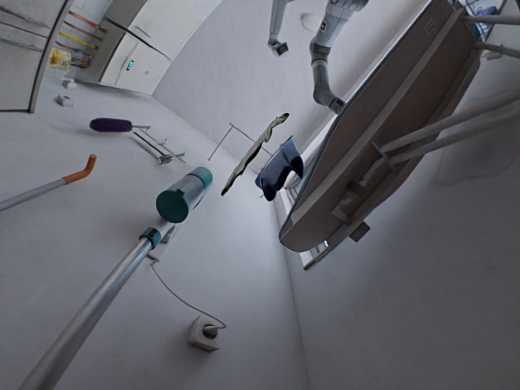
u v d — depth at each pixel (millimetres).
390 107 361
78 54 653
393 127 412
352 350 345
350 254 601
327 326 467
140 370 190
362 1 289
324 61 583
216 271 554
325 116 1981
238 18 1517
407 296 330
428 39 303
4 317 86
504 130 247
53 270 202
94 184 436
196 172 524
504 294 141
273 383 309
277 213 1470
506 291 140
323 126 1854
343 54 1685
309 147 1876
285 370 361
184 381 220
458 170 366
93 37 659
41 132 354
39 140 334
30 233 199
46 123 392
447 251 302
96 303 162
